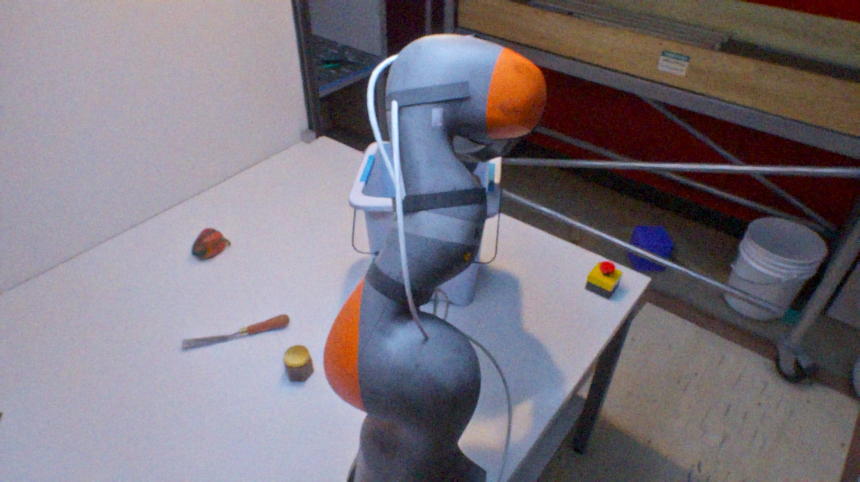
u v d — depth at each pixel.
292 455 1.156
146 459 1.147
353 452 1.162
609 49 2.200
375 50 3.073
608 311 1.473
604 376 1.795
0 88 1.316
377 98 3.186
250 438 1.184
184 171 1.783
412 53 0.783
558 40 2.314
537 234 1.714
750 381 2.338
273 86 1.923
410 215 0.797
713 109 2.071
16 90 1.342
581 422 1.980
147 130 1.633
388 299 0.811
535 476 1.761
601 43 2.208
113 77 1.501
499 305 1.485
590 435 2.005
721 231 3.091
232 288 1.522
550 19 2.292
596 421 1.980
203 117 1.759
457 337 0.839
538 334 1.410
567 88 3.258
